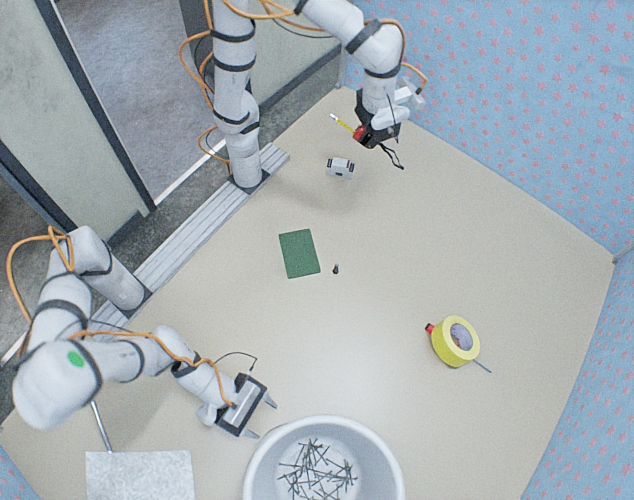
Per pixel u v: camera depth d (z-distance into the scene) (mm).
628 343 840
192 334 1026
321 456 884
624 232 1093
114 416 914
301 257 1130
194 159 2346
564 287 1124
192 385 744
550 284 1127
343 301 1085
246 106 933
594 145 974
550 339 1047
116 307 1012
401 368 1005
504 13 879
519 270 1146
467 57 1056
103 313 1008
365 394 972
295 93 2637
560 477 760
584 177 1072
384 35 656
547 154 1113
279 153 1275
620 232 1105
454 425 939
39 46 1073
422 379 993
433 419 946
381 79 743
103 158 1643
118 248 2057
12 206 2161
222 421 758
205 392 752
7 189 2220
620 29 706
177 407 937
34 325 513
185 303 1064
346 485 846
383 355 1020
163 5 3200
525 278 1134
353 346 1029
